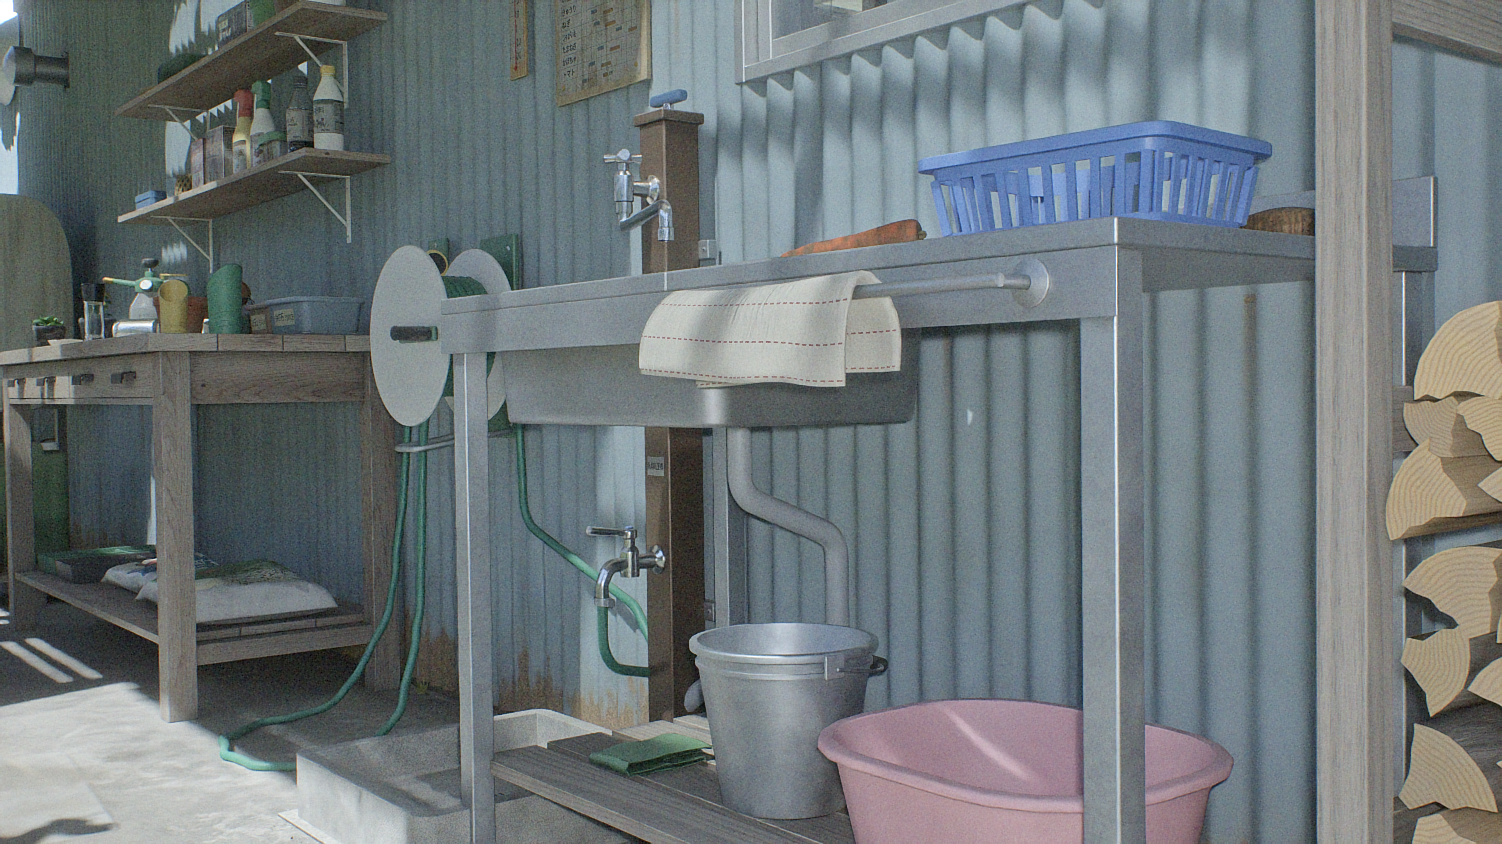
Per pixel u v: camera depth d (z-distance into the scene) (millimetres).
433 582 3139
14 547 4063
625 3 2447
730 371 1289
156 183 4665
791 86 2153
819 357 1208
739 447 1880
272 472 3890
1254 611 1551
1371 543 1019
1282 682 1530
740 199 2258
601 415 1734
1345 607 1028
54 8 5693
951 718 1630
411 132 3162
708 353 1311
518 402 1892
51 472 4809
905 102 1960
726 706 1652
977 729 1631
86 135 5357
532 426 2778
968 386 1873
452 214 3017
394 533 3207
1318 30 1032
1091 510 1096
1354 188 1014
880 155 2005
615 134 2514
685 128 2252
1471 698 1031
